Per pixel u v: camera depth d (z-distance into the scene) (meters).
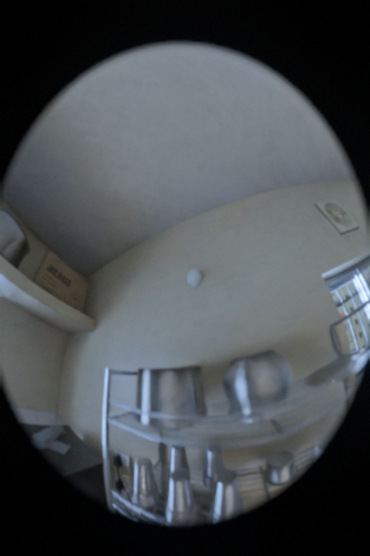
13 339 0.389
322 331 0.254
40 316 0.588
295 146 0.389
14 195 0.348
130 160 0.525
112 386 0.501
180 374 0.237
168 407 0.197
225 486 0.094
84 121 0.303
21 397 0.301
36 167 0.336
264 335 0.359
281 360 0.173
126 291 0.776
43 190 0.465
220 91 0.284
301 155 0.413
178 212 0.808
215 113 0.369
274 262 0.450
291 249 0.433
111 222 0.802
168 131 0.439
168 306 0.584
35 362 0.526
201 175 0.623
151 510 0.112
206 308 0.501
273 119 0.325
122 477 0.245
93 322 0.758
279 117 0.304
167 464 0.247
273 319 0.366
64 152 0.372
